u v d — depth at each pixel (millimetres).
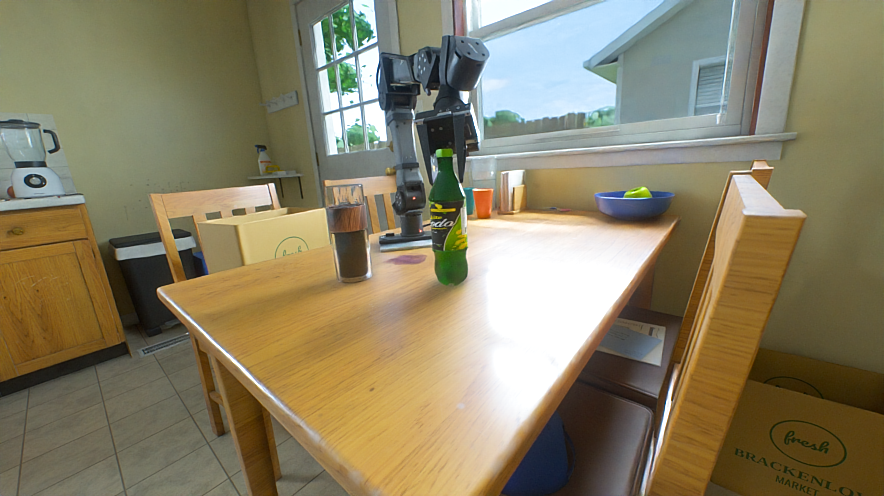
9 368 1527
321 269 716
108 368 1766
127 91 2162
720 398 208
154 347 1985
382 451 248
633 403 663
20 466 1175
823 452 797
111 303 1779
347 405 298
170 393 1525
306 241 1136
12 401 1541
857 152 816
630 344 847
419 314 471
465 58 525
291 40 2315
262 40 2574
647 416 626
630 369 764
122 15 2110
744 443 893
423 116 557
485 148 1564
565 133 1297
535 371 329
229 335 444
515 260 692
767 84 885
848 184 835
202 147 2499
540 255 716
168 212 1105
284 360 377
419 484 220
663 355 808
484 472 226
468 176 1585
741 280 189
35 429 1351
